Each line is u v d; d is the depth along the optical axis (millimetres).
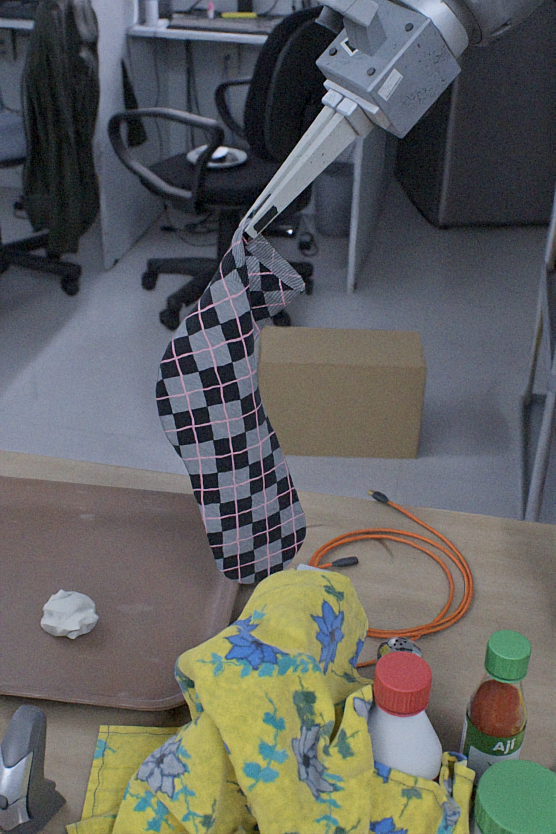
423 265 3565
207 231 3780
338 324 3123
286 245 3701
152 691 790
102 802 700
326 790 609
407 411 2396
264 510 833
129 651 827
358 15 652
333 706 628
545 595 907
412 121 709
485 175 3713
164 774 631
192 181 2901
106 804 699
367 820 602
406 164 4158
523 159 3700
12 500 1003
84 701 756
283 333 2473
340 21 660
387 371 2342
